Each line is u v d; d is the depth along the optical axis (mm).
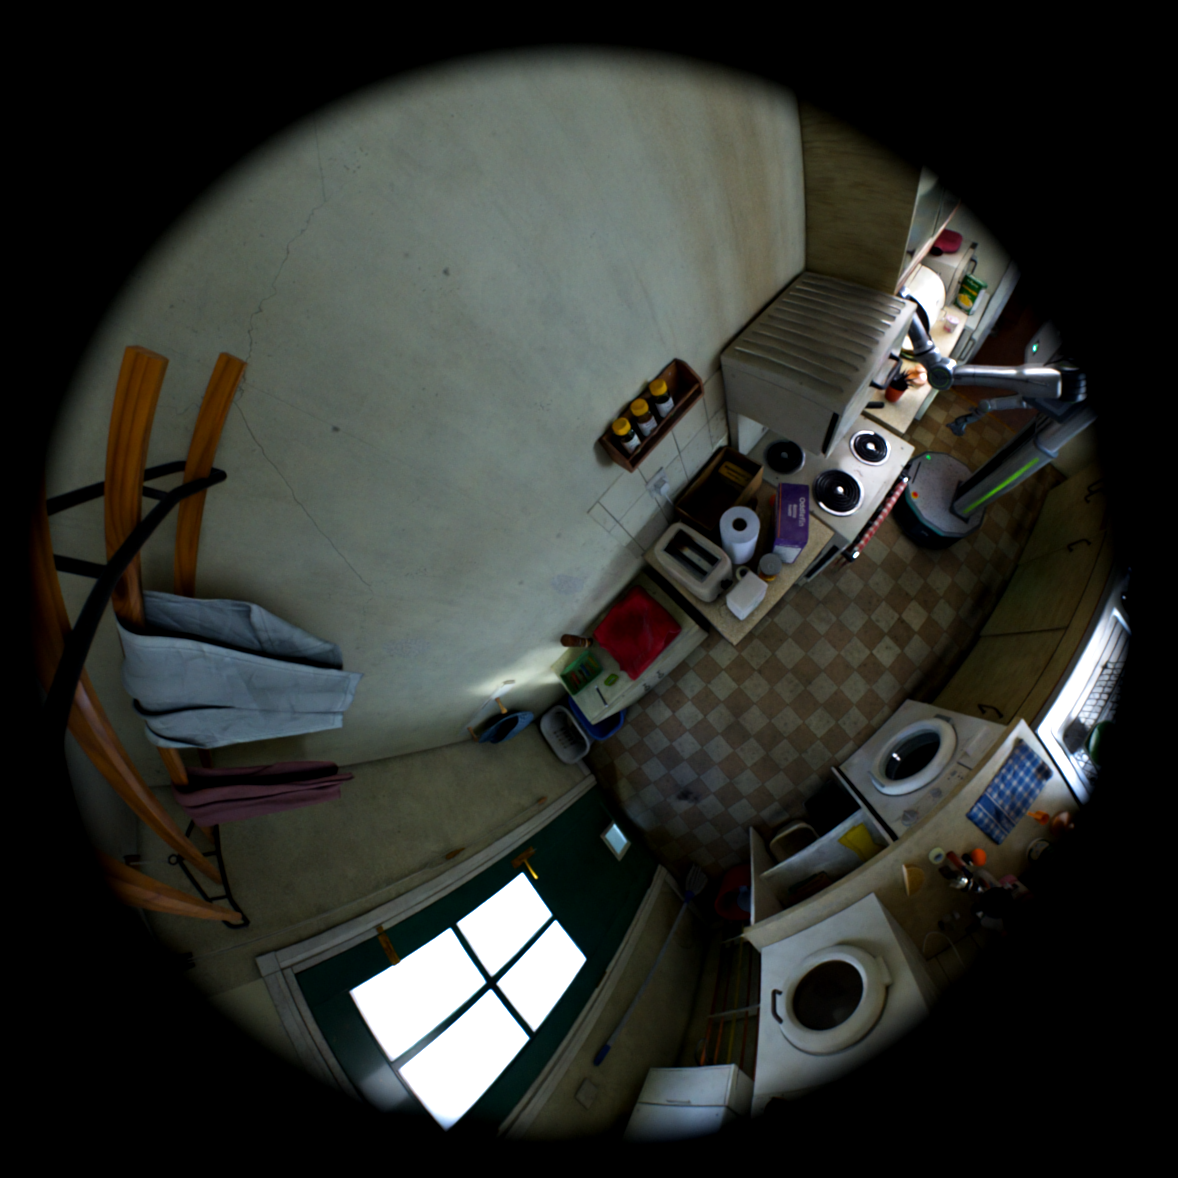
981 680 641
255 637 219
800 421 572
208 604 167
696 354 572
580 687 1342
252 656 206
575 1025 492
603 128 134
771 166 202
